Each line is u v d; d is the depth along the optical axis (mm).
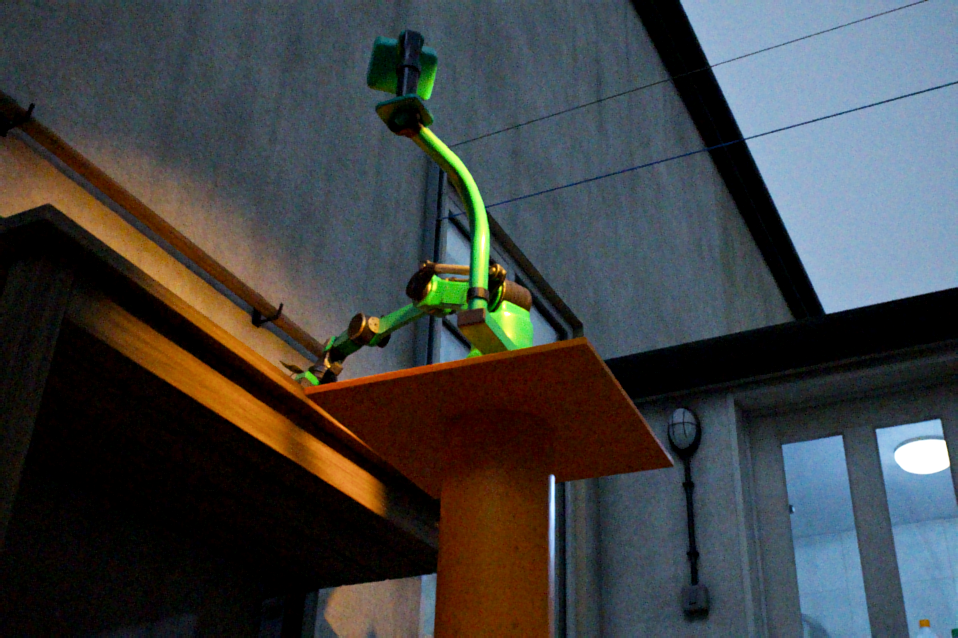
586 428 1538
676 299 5895
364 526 2021
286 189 2685
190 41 2458
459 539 1416
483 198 3788
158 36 2359
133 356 1328
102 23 2205
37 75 2015
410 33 1510
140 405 1606
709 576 3859
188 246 2220
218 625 2142
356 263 2914
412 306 1891
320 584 2334
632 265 5271
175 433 1688
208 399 1437
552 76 4768
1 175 1889
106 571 1915
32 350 1190
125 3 2283
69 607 1826
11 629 1716
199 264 2261
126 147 2192
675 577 3913
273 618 2297
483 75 4032
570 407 1483
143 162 2229
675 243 6138
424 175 3403
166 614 2023
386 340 1977
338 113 2997
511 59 4341
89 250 1261
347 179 2965
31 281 1215
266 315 2432
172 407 1609
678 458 4128
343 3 3158
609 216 5098
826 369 4027
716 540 3909
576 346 1339
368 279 2954
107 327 1299
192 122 2403
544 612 1385
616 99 5647
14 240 1245
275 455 1559
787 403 4167
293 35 2868
